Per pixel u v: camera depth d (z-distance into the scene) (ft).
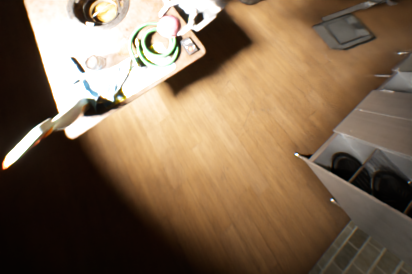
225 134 3.561
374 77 4.110
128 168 3.298
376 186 2.444
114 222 2.967
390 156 2.585
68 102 1.741
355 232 2.853
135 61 1.811
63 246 2.835
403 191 2.404
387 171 2.511
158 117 3.689
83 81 1.738
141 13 2.217
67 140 3.489
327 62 4.264
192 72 4.125
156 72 1.874
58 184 3.184
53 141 3.482
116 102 1.737
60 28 2.111
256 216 3.016
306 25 4.722
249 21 4.763
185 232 2.922
